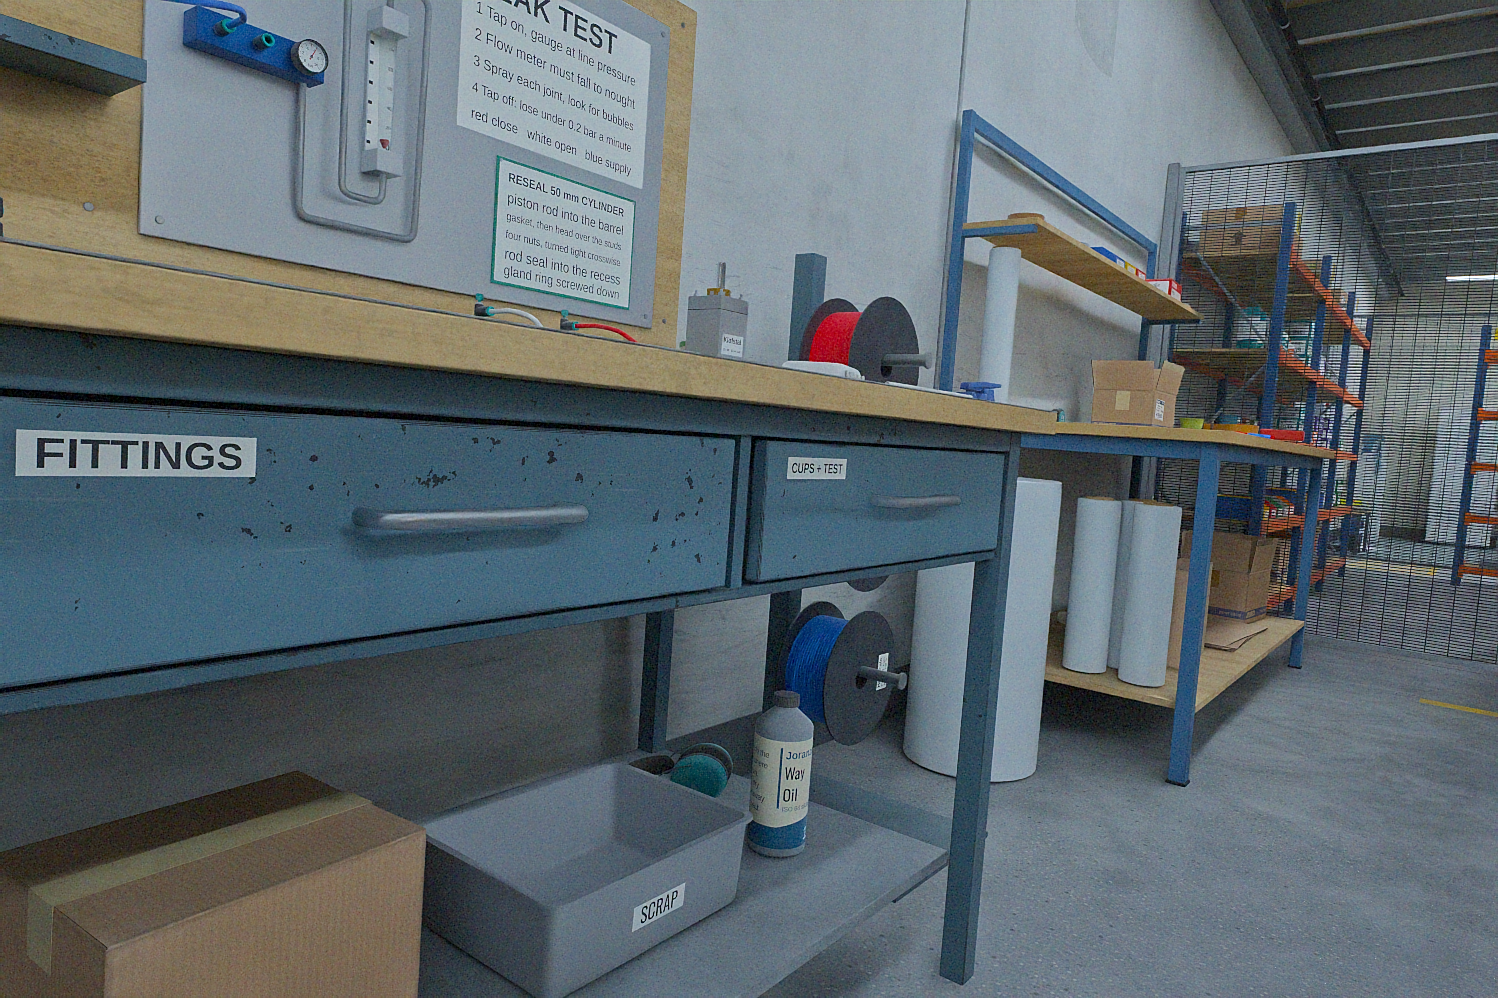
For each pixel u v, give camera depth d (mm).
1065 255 2994
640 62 1720
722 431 860
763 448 924
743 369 812
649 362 721
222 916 822
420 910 999
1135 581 2566
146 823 962
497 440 668
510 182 1520
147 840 927
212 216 1181
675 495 821
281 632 559
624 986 1076
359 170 1324
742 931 1211
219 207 1186
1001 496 1395
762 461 925
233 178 1196
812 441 1601
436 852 1141
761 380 834
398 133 1365
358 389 580
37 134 1042
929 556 1218
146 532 498
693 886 1202
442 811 1507
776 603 2051
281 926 868
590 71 1631
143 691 512
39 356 453
